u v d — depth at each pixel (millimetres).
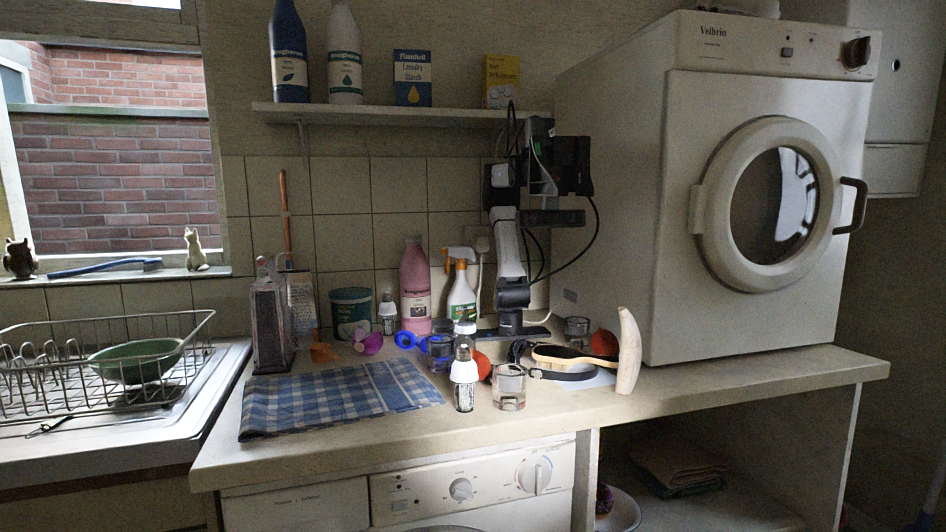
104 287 1046
